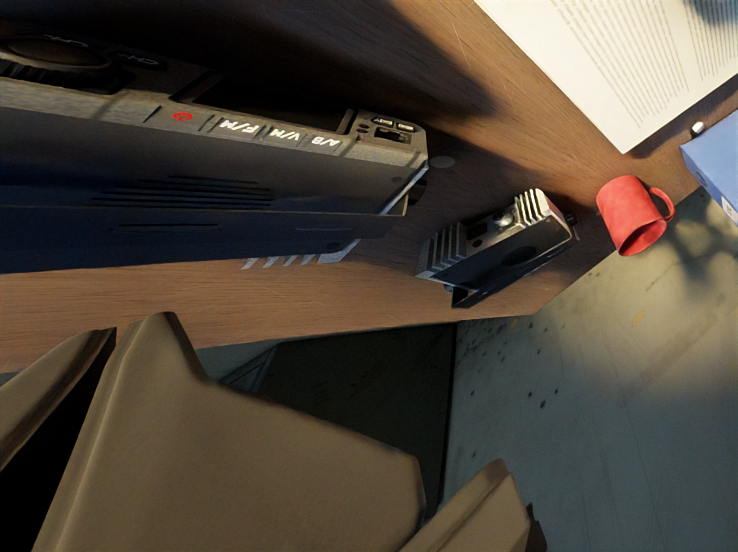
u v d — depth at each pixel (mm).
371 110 181
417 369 1283
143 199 135
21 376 51
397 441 1119
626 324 1303
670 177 470
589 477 1054
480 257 267
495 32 188
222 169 137
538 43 186
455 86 196
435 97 194
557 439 1138
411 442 1147
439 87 191
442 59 182
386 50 167
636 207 340
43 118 110
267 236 147
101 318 187
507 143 247
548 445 1136
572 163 309
